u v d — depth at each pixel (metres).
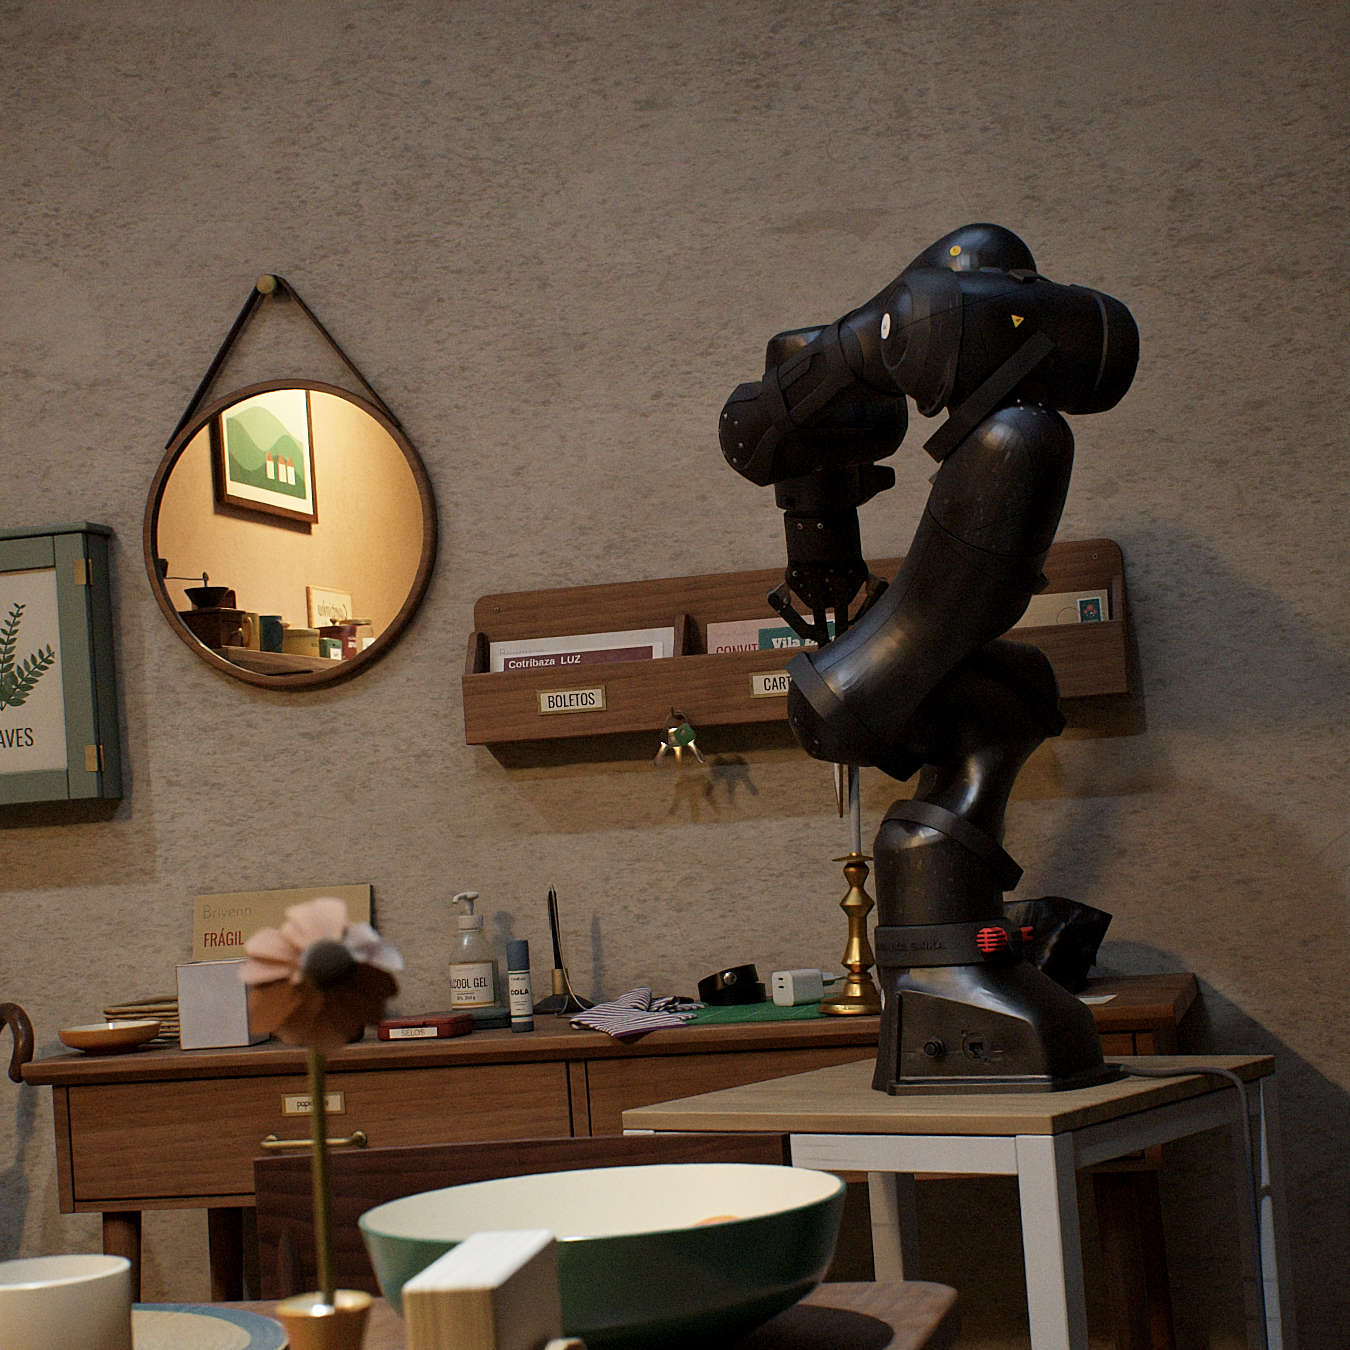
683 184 3.337
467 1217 1.504
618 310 3.351
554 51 3.379
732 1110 2.324
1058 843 3.210
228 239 3.470
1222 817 3.168
